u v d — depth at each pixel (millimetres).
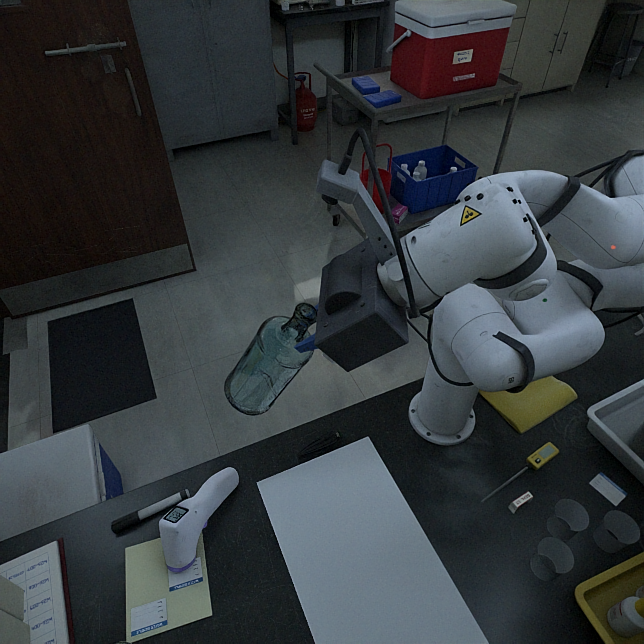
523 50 3922
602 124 3953
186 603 696
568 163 3485
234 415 1981
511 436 887
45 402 2037
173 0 2903
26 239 2149
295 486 821
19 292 2302
